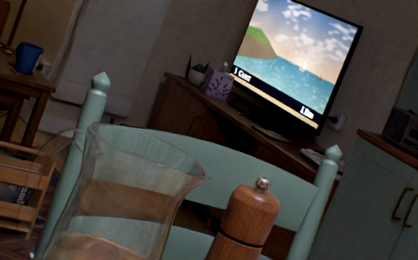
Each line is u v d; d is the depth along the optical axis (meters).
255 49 4.405
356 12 4.206
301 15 4.152
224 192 1.255
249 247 0.857
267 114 4.240
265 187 0.861
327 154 1.285
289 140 3.991
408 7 3.914
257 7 4.474
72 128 4.851
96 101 1.128
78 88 4.703
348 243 3.309
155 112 4.664
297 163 3.576
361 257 3.234
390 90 3.895
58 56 4.697
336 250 3.354
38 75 3.356
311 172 3.491
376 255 3.173
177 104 4.503
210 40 5.042
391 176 3.202
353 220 3.315
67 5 4.735
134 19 4.709
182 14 4.918
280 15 4.293
